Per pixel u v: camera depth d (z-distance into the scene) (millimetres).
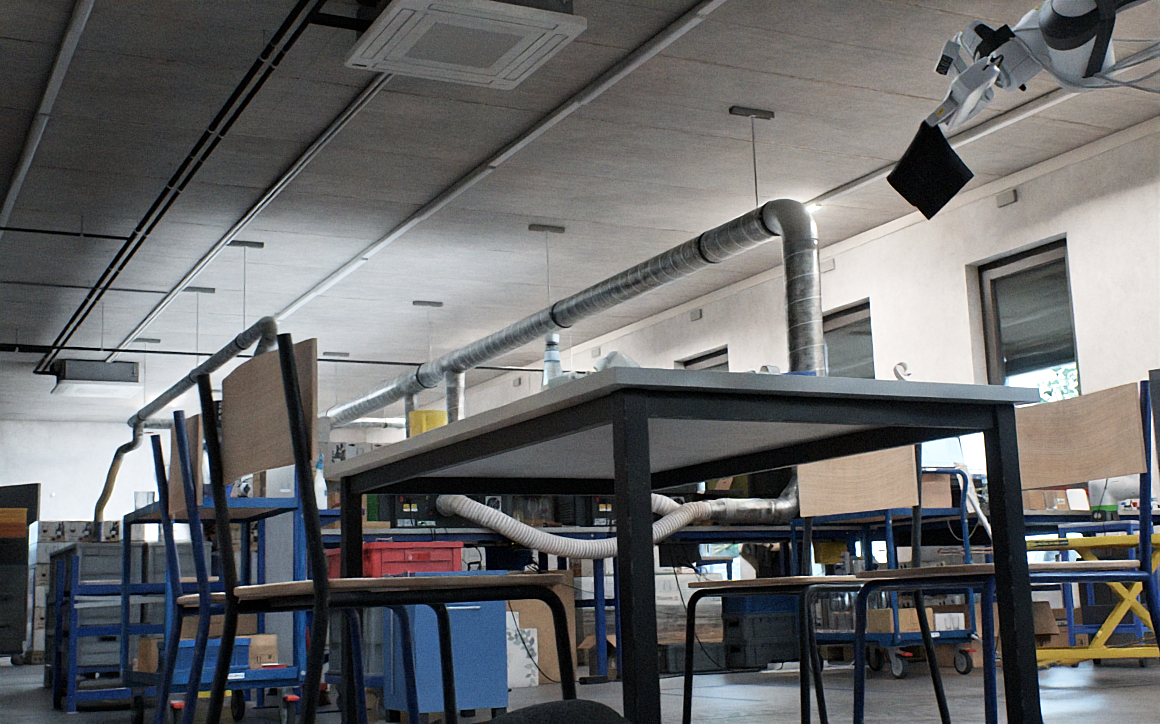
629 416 2044
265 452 2037
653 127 9465
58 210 10877
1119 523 7478
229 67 8183
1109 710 4808
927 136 2326
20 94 8485
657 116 9256
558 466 3153
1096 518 7592
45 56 7934
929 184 2301
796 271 8738
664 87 8742
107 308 14298
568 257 12893
